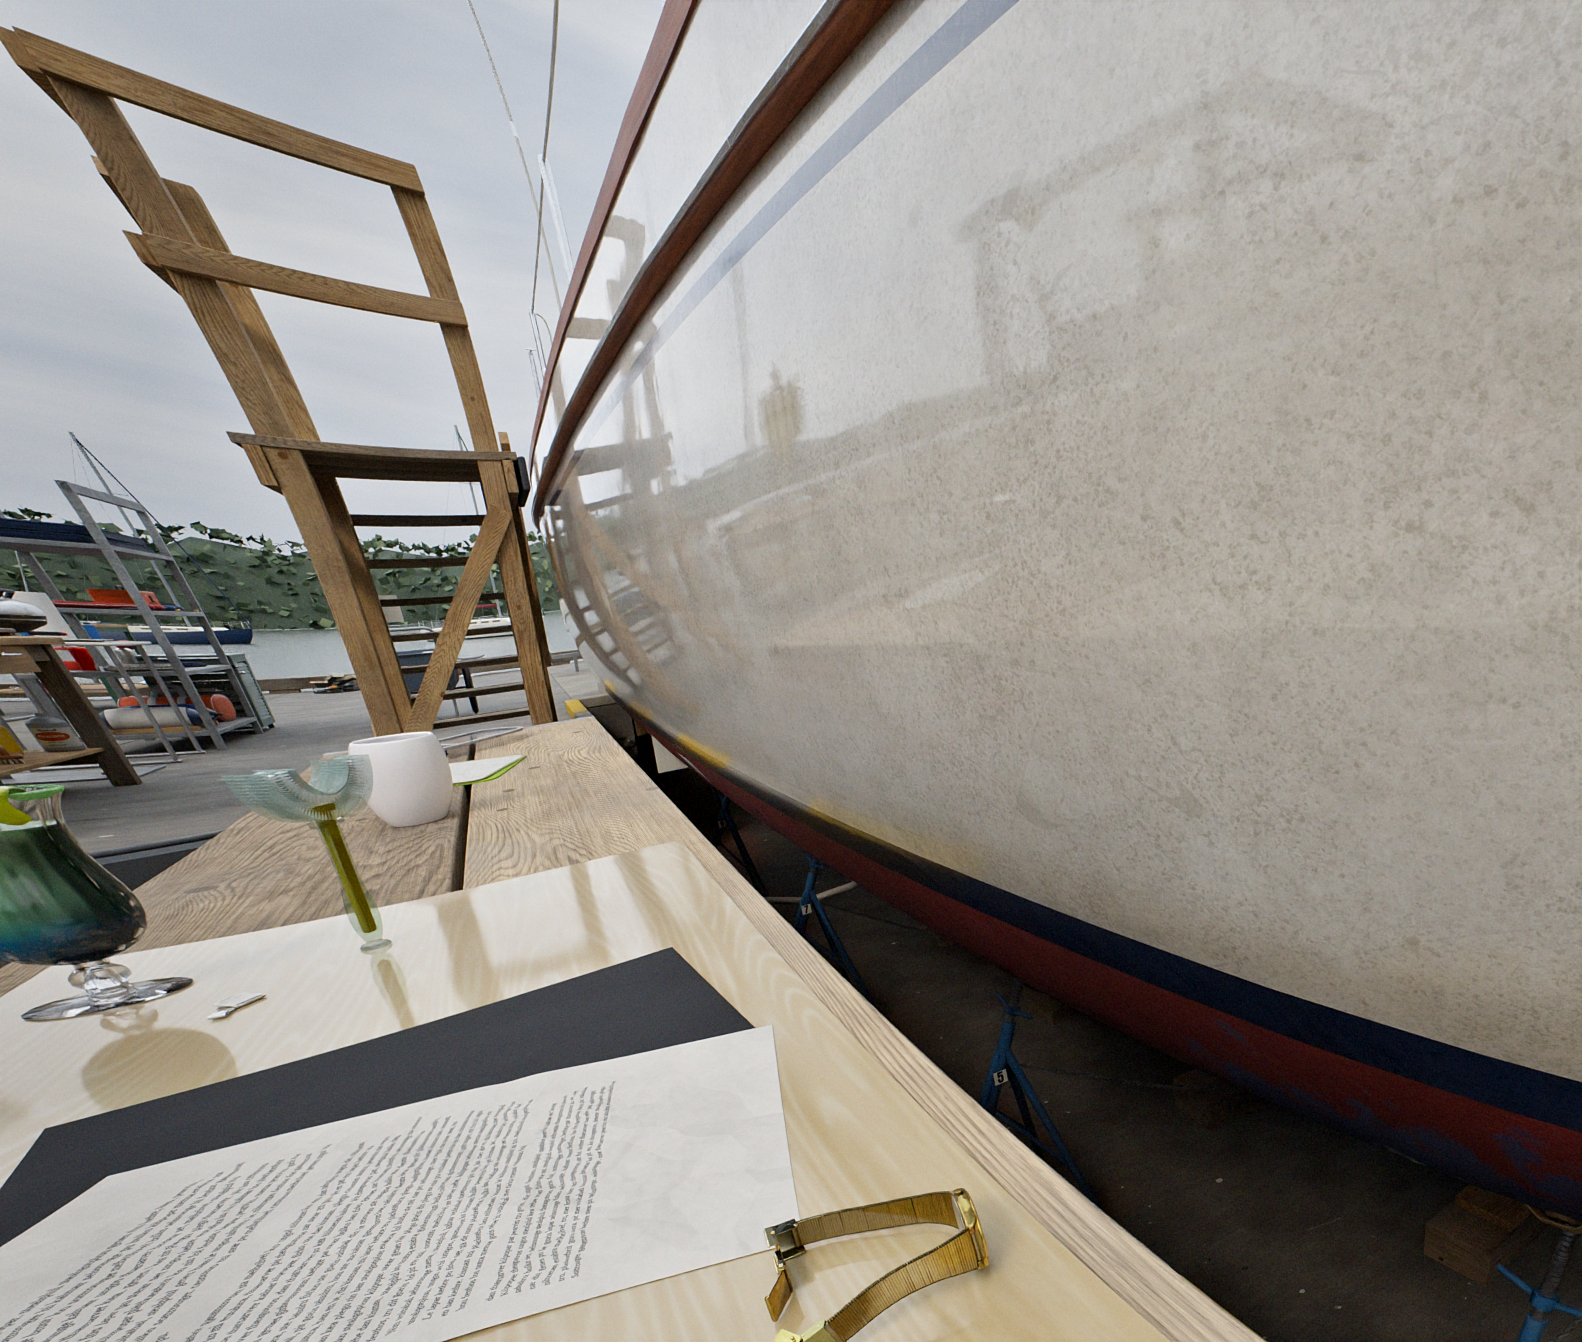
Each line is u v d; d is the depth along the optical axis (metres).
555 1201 0.351
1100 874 1.082
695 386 1.282
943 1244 0.309
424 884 0.767
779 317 1.014
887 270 0.830
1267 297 0.582
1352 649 0.674
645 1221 0.344
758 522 1.249
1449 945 0.792
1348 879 0.815
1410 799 0.718
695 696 2.020
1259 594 0.701
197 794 4.129
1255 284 0.583
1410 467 0.578
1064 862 1.122
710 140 1.031
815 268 0.923
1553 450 0.520
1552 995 0.762
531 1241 0.327
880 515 0.995
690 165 1.097
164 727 5.440
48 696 5.090
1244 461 0.652
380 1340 0.279
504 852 0.863
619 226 1.403
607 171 1.360
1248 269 0.581
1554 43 0.418
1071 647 0.870
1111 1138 4.037
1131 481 0.725
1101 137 0.609
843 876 7.377
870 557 1.048
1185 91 0.553
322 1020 0.504
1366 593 0.644
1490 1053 0.869
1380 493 0.599
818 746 1.484
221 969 0.581
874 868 1.811
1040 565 0.844
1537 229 0.465
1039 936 1.380
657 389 1.439
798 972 0.590
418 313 3.139
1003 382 0.773
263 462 2.988
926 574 0.979
